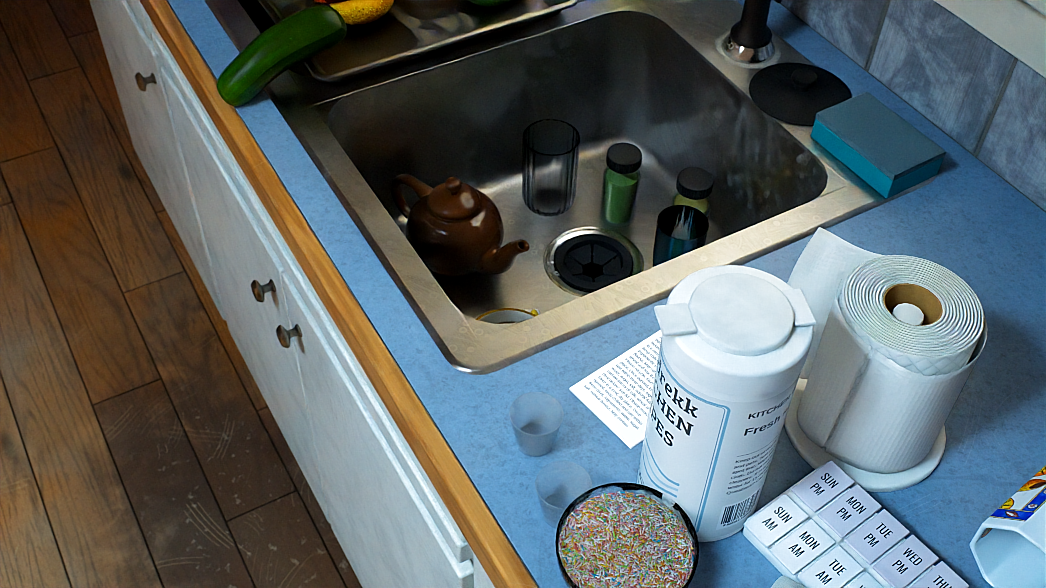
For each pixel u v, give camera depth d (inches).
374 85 46.54
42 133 99.54
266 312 59.86
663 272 39.65
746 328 27.26
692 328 27.21
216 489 75.08
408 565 49.68
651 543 30.91
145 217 92.62
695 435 28.90
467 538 33.73
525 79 50.66
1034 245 41.31
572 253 51.06
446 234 47.14
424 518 43.13
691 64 49.59
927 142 43.04
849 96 46.68
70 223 91.91
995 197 43.06
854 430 32.77
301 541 72.59
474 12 50.23
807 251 35.39
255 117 45.16
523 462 34.23
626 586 30.02
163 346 83.34
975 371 37.15
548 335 37.52
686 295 28.31
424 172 51.02
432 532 42.74
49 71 105.67
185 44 48.38
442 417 35.30
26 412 78.94
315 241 40.44
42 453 76.65
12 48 108.21
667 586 29.91
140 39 64.85
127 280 87.77
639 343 37.46
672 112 52.11
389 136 48.66
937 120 45.61
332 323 45.97
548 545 32.31
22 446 76.99
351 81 46.68
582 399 35.80
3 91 103.44
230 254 64.03
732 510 31.35
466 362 36.63
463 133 50.76
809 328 27.66
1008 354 37.69
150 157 83.02
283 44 44.50
